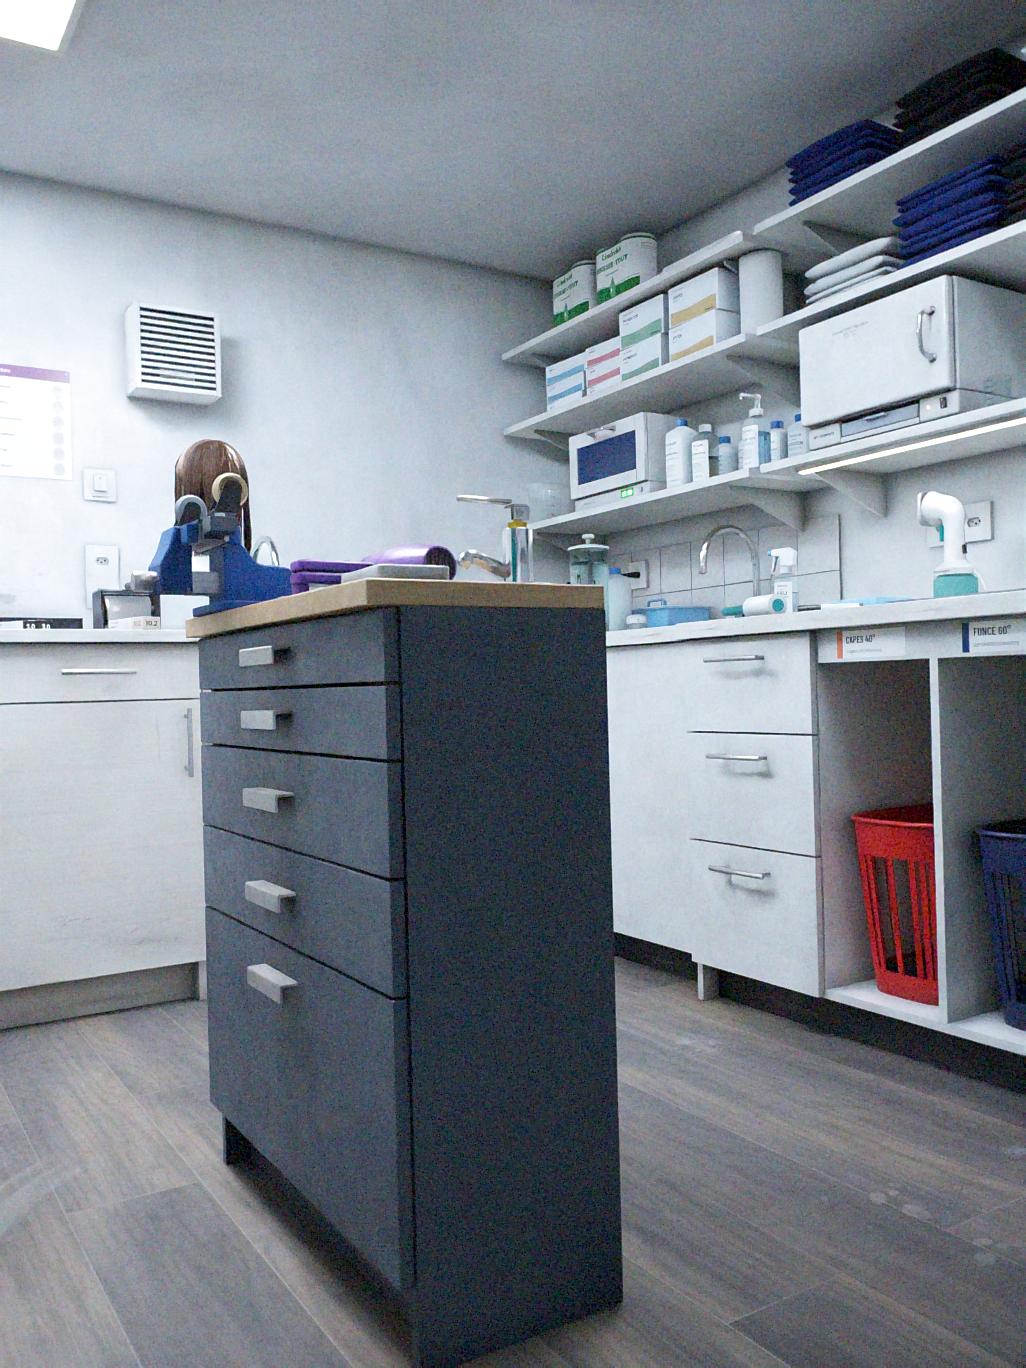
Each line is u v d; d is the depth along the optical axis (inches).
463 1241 49.86
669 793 111.28
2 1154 74.10
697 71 104.73
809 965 93.37
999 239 88.49
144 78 103.49
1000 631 78.55
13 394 120.83
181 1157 72.87
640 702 114.88
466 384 150.55
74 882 103.67
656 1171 68.93
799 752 93.83
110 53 99.33
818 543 121.17
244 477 109.98
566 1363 49.61
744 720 99.29
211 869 70.18
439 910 49.50
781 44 100.65
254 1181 68.99
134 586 64.33
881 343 98.25
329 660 53.49
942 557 108.40
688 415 139.19
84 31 95.96
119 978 107.92
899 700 98.16
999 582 103.26
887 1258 57.88
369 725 49.79
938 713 83.04
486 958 50.71
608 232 141.40
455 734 50.06
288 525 137.05
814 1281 55.85
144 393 126.01
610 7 94.50
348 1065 52.55
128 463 127.16
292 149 117.71
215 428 132.49
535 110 111.04
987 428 91.24
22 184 121.75
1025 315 98.08
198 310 126.89
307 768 56.16
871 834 90.23
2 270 120.56
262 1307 54.78
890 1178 67.13
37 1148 74.94
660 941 112.94
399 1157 48.37
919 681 99.59
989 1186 65.74
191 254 131.32
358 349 142.33
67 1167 71.77
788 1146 72.12
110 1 91.92
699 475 122.05
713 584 135.38
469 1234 50.03
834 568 119.35
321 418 139.54
